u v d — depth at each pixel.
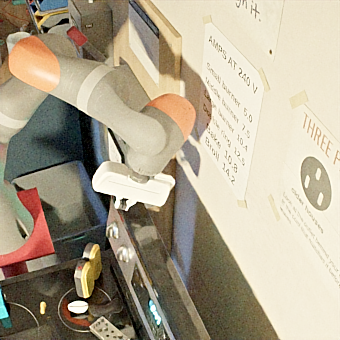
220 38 1.158
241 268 1.444
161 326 1.331
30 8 2.819
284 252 1.169
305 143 0.958
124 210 1.486
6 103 1.427
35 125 2.852
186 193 1.723
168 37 1.417
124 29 1.797
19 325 1.550
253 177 1.218
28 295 1.618
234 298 1.559
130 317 1.577
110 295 1.625
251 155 1.192
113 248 1.608
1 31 2.930
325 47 0.805
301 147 0.976
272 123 1.059
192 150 1.558
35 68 1.285
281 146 1.051
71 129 2.969
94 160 3.245
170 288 1.323
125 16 1.741
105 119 1.277
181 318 1.270
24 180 3.000
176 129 1.237
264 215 1.218
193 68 1.367
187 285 2.012
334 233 0.947
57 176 3.082
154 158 1.292
